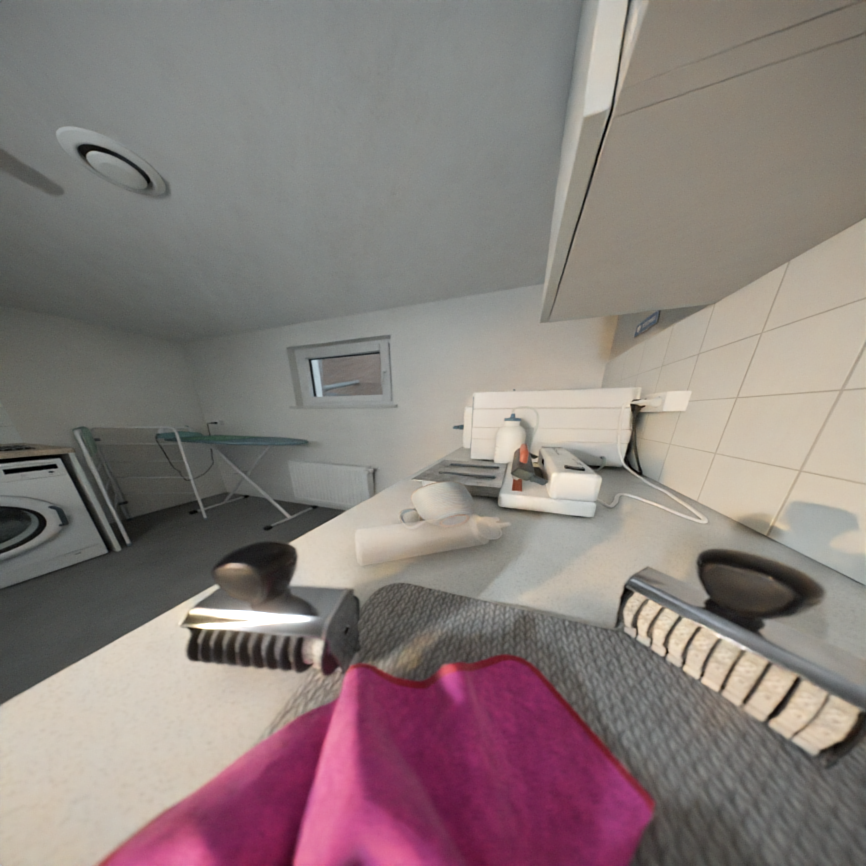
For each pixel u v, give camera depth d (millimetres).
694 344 544
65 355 1521
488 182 630
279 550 148
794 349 338
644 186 239
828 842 99
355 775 94
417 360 1422
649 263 362
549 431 788
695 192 246
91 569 1237
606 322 1091
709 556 142
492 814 97
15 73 426
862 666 113
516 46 397
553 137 528
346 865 77
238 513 1930
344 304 1329
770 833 101
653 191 244
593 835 97
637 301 485
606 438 741
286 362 1735
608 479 650
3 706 148
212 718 142
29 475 1117
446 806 100
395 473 1713
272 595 144
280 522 1734
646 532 361
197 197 671
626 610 176
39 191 652
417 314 1346
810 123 187
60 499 1203
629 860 92
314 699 149
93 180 621
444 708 131
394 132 517
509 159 573
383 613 213
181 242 846
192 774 120
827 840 99
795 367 335
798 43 147
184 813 92
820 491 292
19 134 519
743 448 398
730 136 196
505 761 117
